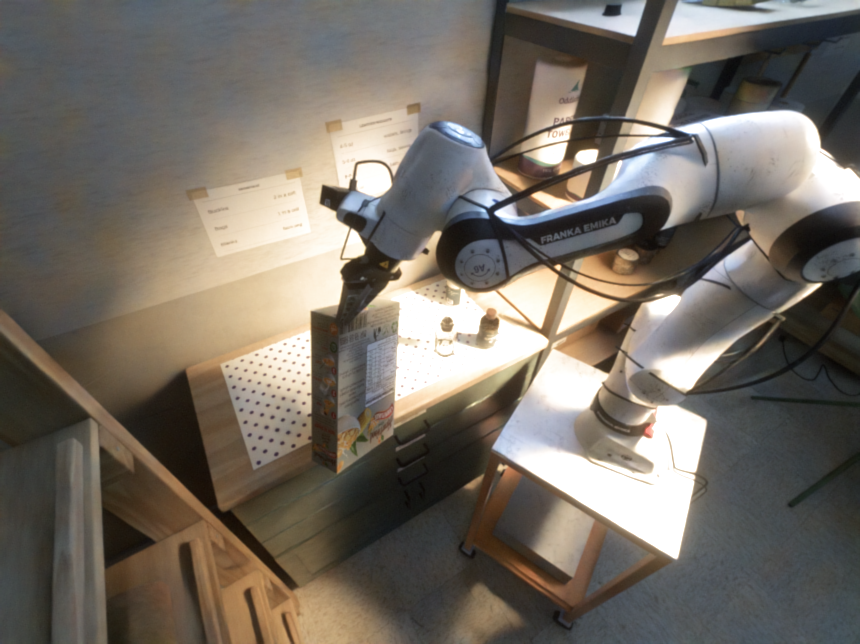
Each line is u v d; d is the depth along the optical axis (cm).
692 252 156.3
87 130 72.2
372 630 144.4
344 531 135.6
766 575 158.7
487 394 126.4
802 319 232.3
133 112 73.9
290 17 77.3
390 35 88.5
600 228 43.1
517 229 43.3
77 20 63.4
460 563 159.7
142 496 68.2
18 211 74.2
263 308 116.1
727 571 159.4
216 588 73.1
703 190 43.7
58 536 41.3
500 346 120.2
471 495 178.5
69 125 70.5
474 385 117.5
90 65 67.3
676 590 154.6
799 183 43.5
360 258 57.7
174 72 73.4
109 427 57.0
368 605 149.5
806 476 187.3
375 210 54.2
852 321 223.3
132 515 69.9
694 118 116.1
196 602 71.6
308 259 113.7
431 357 116.7
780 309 58.7
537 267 45.8
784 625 147.5
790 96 203.0
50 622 36.4
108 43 66.8
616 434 90.0
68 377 51.5
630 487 91.4
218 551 85.2
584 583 136.7
